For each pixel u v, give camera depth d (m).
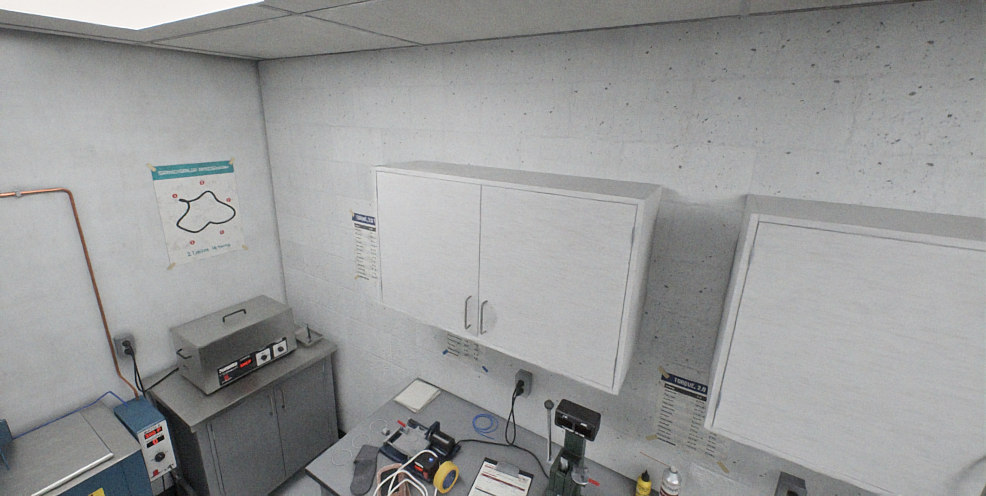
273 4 1.149
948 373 0.847
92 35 1.714
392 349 2.381
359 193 2.230
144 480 1.812
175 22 1.329
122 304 2.097
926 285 0.835
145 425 1.865
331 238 2.466
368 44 1.787
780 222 0.947
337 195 2.340
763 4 1.032
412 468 1.680
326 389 2.641
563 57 1.453
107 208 1.981
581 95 1.448
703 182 1.298
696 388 1.455
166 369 2.313
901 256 0.846
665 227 1.392
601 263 1.212
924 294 0.840
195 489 2.378
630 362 1.428
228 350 2.156
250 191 2.568
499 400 2.002
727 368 1.084
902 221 0.925
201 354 2.040
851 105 1.068
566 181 1.382
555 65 1.475
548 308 1.350
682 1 1.023
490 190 1.372
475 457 1.770
